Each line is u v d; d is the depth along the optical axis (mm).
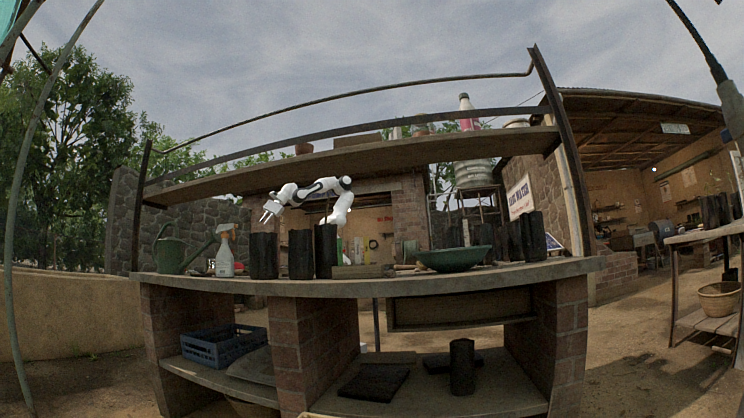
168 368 845
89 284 1312
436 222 6879
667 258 3130
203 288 787
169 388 867
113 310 1502
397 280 655
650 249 4890
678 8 127
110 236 2244
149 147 1079
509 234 1022
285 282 737
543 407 532
